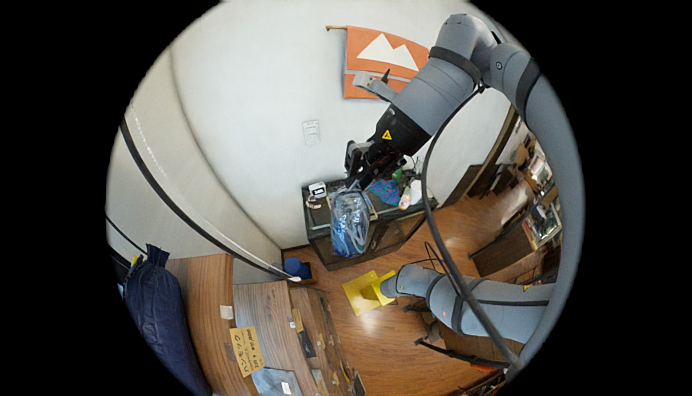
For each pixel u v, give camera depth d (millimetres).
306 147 621
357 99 487
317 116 512
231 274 132
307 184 813
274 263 902
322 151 667
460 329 89
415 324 946
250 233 846
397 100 128
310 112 488
